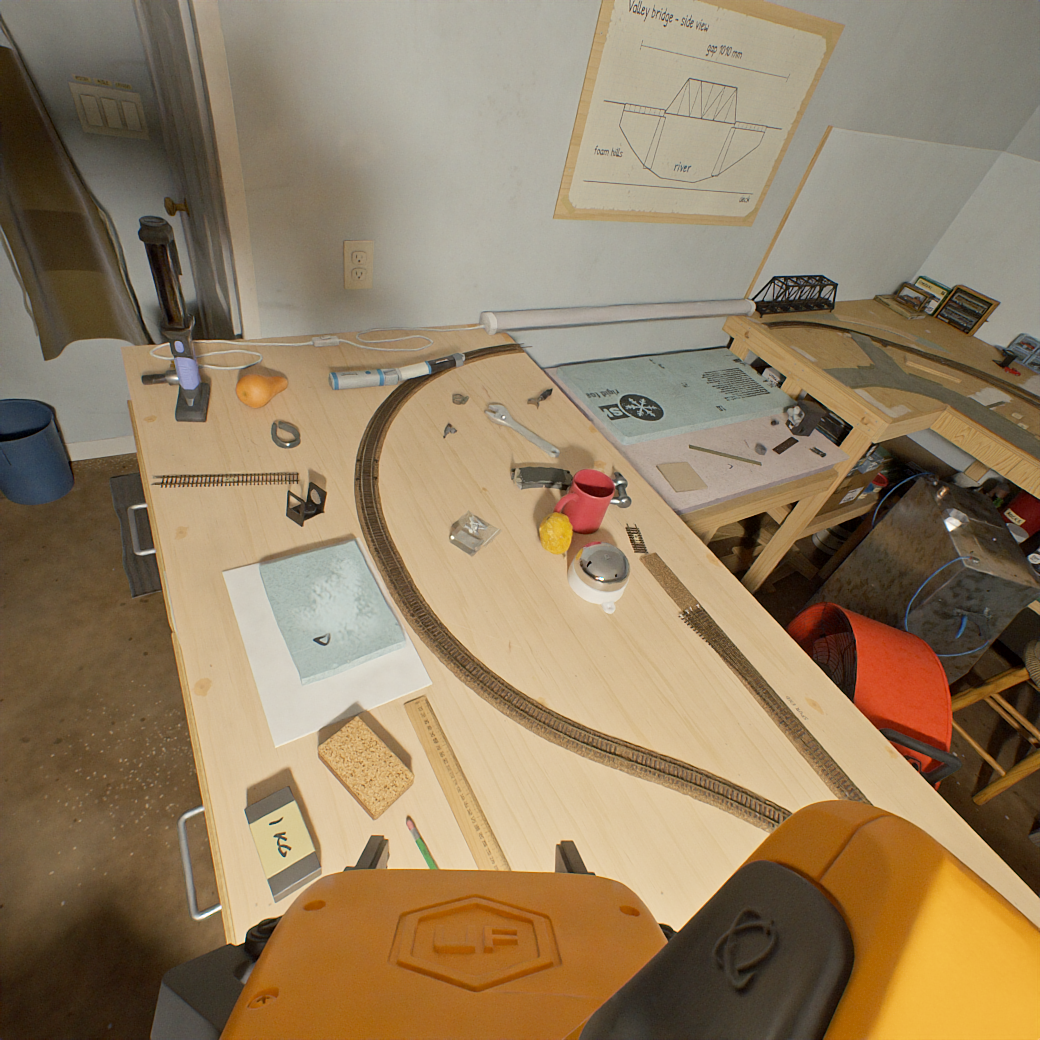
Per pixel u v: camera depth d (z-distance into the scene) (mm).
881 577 2044
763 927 56
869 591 2088
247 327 1317
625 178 1539
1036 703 2495
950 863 52
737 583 1103
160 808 1549
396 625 856
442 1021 105
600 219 1590
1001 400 2047
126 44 1638
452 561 994
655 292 1900
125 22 1612
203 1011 140
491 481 1163
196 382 1084
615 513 1173
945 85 1913
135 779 1585
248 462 1059
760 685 937
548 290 1678
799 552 2886
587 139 1411
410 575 952
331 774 710
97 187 1805
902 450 2706
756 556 2765
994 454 1841
